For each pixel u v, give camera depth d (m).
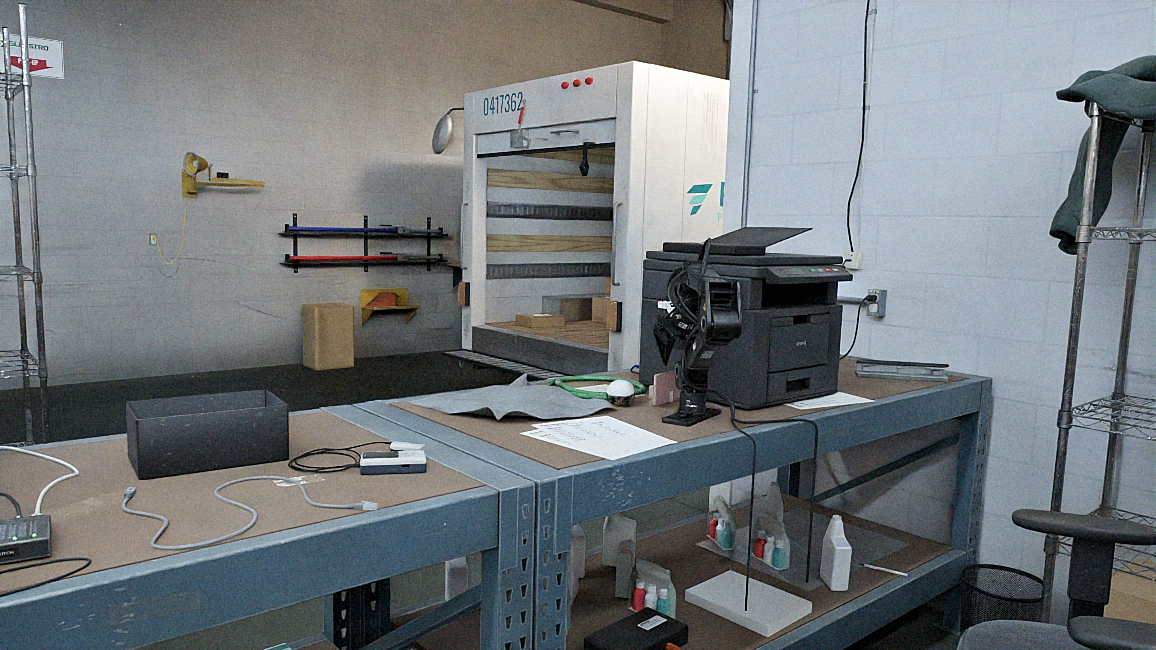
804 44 3.251
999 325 2.746
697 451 1.775
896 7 2.952
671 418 1.967
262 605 1.179
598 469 1.587
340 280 7.839
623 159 5.005
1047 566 2.215
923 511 2.991
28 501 1.316
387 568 1.306
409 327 8.381
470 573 3.175
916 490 3.006
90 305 6.502
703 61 9.716
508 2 8.708
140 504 1.317
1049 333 2.629
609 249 7.407
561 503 1.529
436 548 1.363
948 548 2.773
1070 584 1.657
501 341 6.122
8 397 5.945
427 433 1.811
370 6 7.722
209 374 7.011
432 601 2.285
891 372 2.675
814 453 2.028
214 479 1.452
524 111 5.734
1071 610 1.664
